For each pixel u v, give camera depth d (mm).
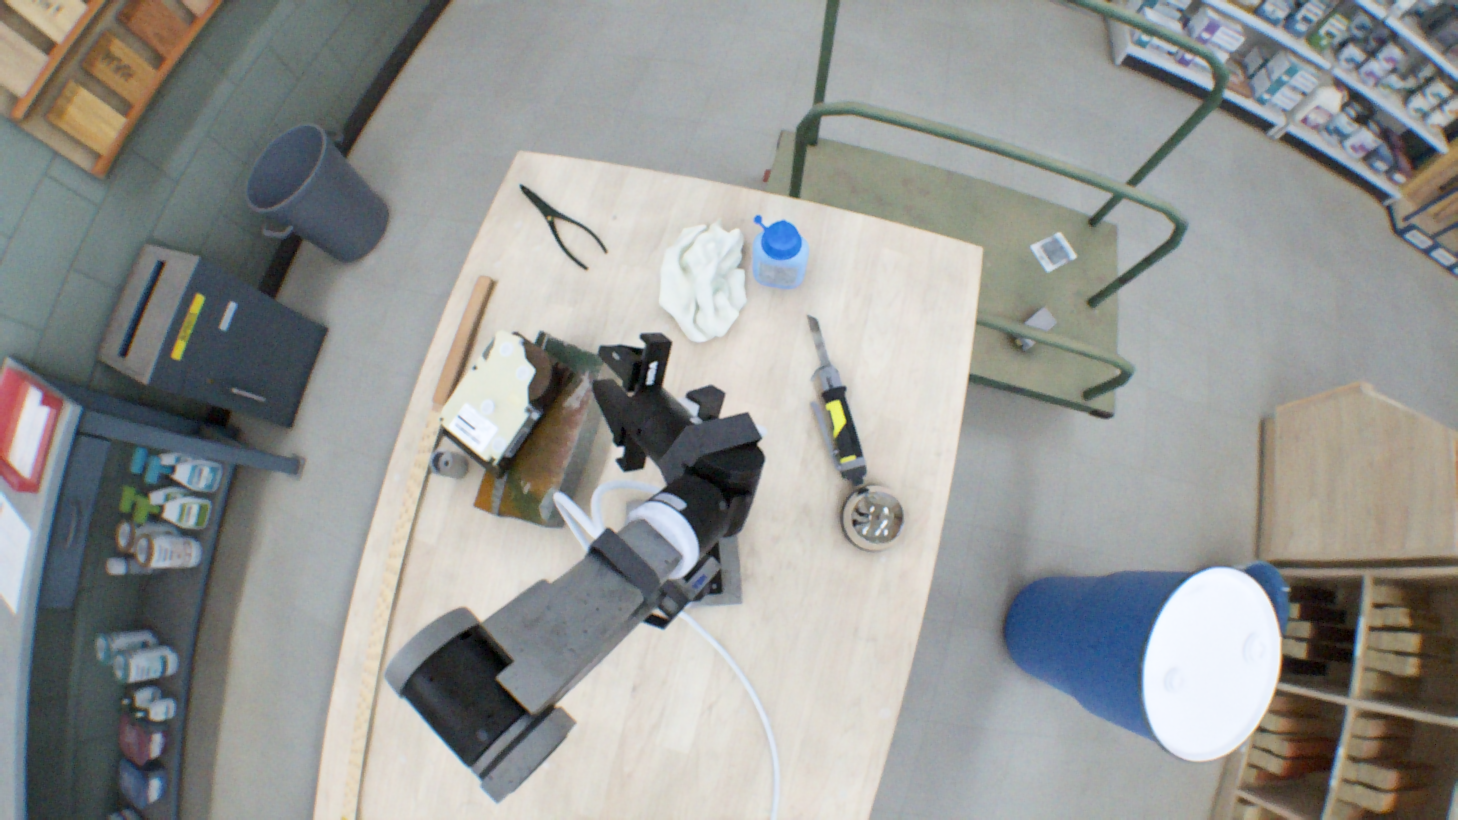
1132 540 1542
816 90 1360
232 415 1642
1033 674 1342
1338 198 1925
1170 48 1847
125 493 1097
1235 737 772
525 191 788
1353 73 1532
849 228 773
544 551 662
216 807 1263
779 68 1989
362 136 1946
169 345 1082
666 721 612
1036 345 1432
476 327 732
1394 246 1870
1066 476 1596
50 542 712
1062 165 1000
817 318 739
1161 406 1652
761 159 1873
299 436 1624
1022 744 1394
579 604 290
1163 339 1713
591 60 2011
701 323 714
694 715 614
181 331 1114
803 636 639
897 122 1030
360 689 600
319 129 1419
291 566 1511
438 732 225
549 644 262
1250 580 845
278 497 1569
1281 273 1797
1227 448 1613
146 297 1117
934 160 1880
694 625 617
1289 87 1708
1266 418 1639
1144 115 1980
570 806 581
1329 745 1107
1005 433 1631
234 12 1168
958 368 722
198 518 1301
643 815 580
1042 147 1909
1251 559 1512
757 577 656
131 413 1163
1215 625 834
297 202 1382
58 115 738
